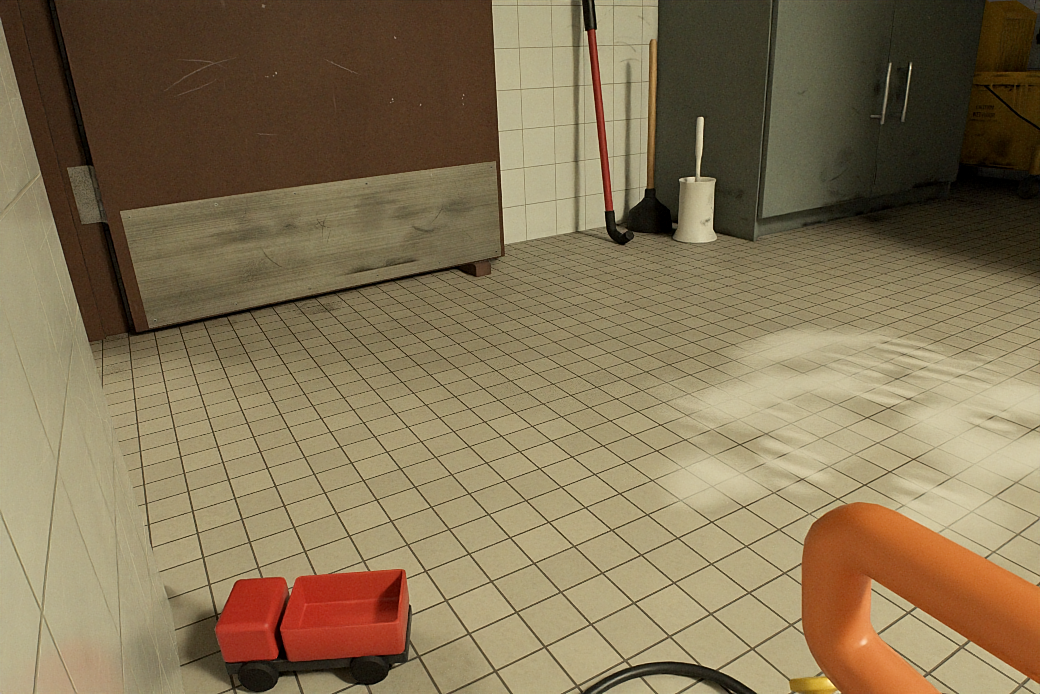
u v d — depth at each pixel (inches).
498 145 68.28
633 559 28.02
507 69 72.91
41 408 11.99
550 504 31.88
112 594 14.23
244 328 56.78
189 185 54.58
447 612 25.74
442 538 29.91
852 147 77.97
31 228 15.77
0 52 16.98
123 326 56.96
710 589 26.16
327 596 24.42
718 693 21.73
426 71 62.10
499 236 71.50
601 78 79.02
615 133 82.36
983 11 83.02
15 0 46.18
